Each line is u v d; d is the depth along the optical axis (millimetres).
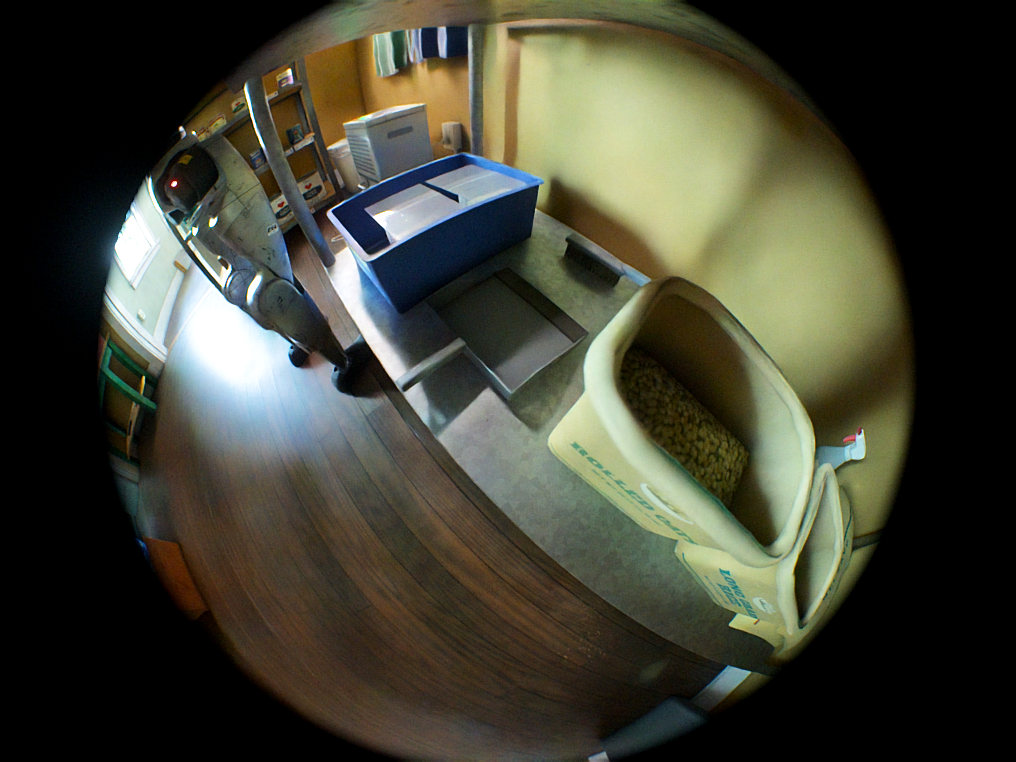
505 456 387
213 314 760
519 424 410
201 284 912
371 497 514
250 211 187
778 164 145
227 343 681
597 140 417
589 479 331
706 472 230
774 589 83
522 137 545
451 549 476
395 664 290
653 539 324
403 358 453
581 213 630
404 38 278
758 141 146
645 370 284
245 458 501
